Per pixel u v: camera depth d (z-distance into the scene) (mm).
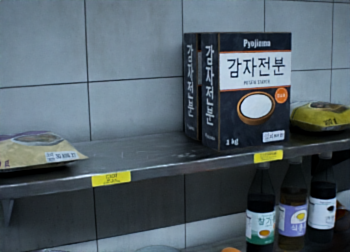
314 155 1438
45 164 866
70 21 1093
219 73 991
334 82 1449
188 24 1216
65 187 858
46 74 1093
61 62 1102
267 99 1054
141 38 1172
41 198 1140
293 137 1151
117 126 1187
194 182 1307
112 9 1129
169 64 1214
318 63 1410
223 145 1026
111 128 1182
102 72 1147
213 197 1341
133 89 1187
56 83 1106
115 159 978
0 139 923
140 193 1246
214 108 1022
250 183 1385
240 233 1403
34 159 855
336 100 1465
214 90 1014
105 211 1215
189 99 1154
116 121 1184
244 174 1370
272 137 1079
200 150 1041
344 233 1382
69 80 1118
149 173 921
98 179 880
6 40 1043
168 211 1290
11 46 1049
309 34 1378
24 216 1131
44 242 1163
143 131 1218
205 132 1069
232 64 1000
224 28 1260
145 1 1158
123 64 1165
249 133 1050
